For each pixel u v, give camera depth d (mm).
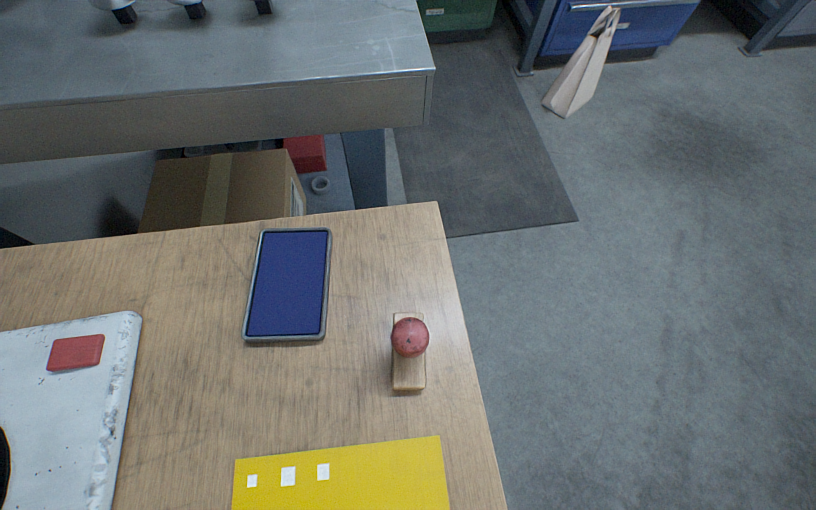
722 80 1600
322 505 224
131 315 263
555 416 932
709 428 921
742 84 1588
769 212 1252
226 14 313
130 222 937
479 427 246
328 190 1006
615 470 875
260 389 257
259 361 266
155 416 248
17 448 219
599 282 1117
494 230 1197
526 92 1549
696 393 962
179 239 316
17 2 319
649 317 1064
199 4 301
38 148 295
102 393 235
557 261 1152
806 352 1018
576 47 1532
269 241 305
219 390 256
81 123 280
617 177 1323
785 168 1352
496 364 994
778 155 1383
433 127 1429
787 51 1709
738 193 1292
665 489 857
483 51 1674
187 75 273
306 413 250
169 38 295
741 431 918
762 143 1414
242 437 242
